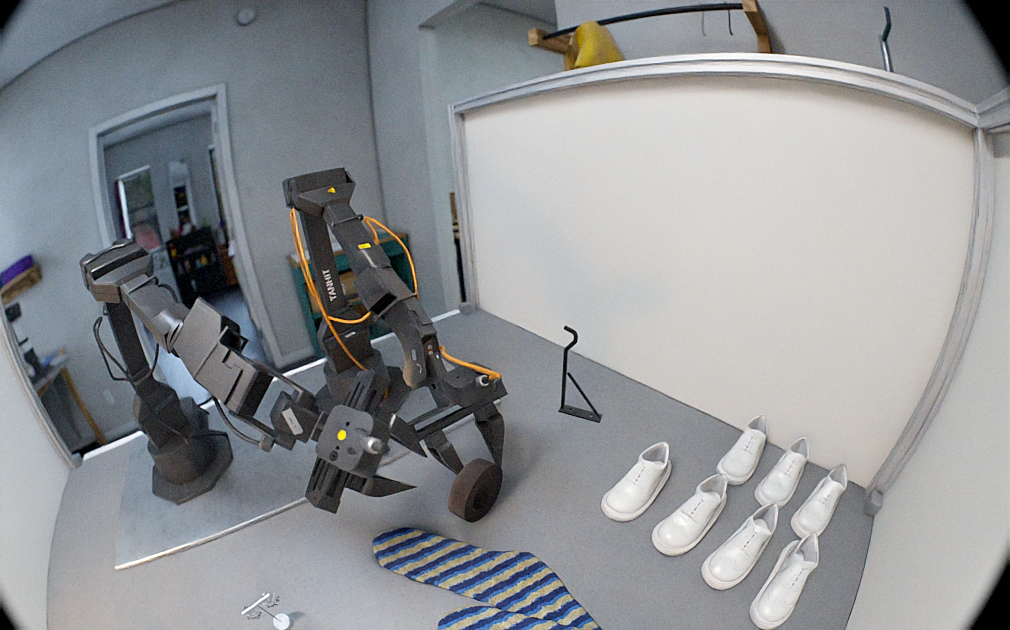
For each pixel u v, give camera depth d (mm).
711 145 421
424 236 2246
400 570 356
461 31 2426
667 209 523
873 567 173
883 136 202
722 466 437
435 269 2275
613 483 470
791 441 434
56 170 798
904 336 247
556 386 705
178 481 418
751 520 305
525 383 723
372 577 350
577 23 943
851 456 335
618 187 583
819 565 243
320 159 2138
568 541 391
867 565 192
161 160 3394
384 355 846
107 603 160
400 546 389
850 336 325
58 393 1072
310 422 274
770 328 436
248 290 2176
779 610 204
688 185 478
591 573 343
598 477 484
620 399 646
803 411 409
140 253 305
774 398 452
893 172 209
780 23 478
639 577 325
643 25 786
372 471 238
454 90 2613
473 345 883
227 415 630
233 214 1844
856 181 262
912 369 238
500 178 821
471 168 894
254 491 452
